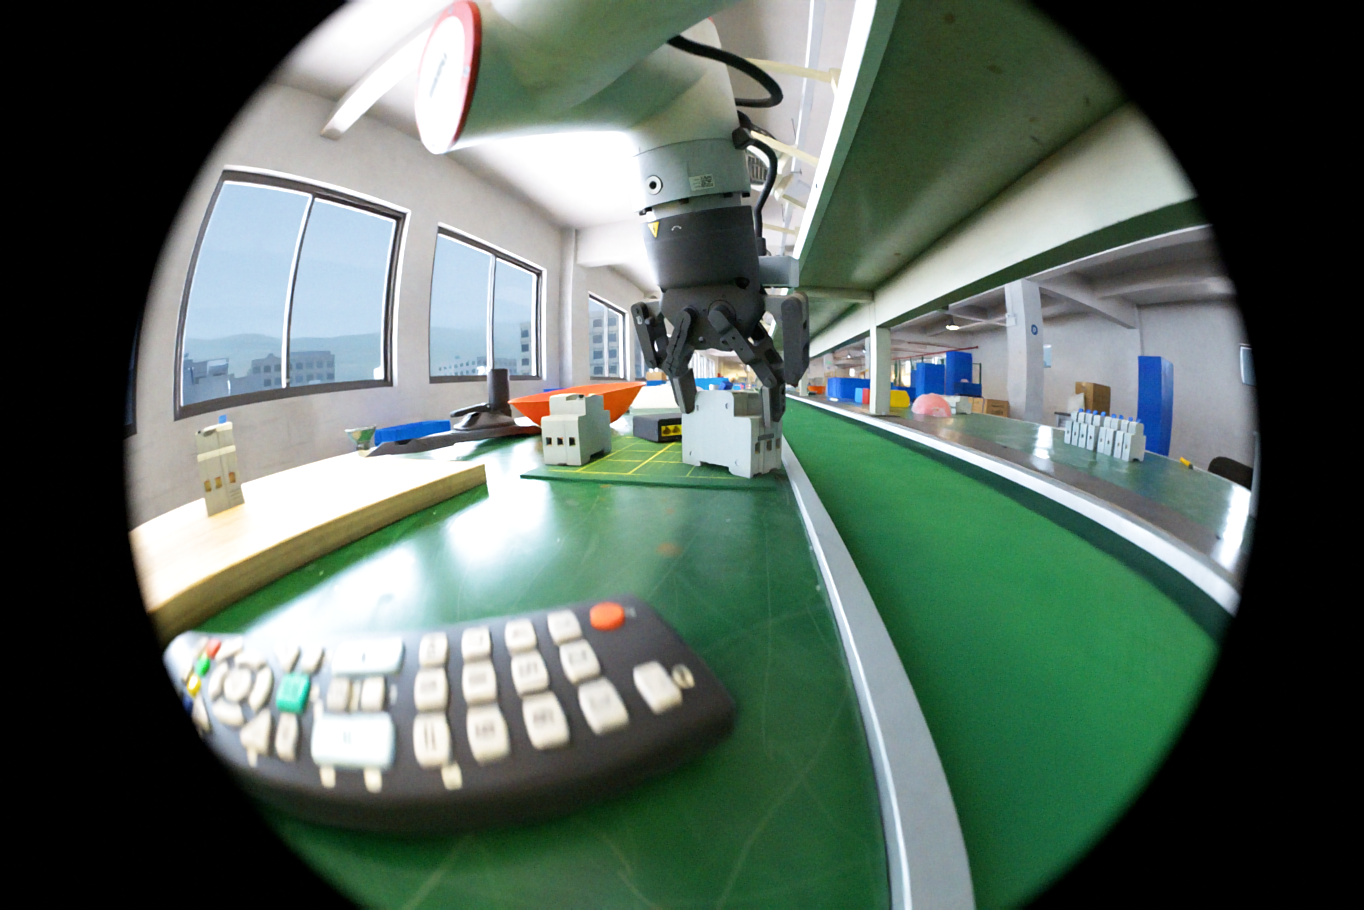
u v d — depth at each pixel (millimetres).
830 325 1157
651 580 129
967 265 311
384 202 1684
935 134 160
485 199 2943
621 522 188
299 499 137
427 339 2626
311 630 60
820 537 149
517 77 62
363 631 73
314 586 84
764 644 91
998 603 87
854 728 57
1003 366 9201
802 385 2000
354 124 906
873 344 724
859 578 112
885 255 473
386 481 196
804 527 176
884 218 348
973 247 287
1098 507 121
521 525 179
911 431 480
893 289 570
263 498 125
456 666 51
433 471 229
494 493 236
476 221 2917
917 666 71
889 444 422
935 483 239
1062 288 3335
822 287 710
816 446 413
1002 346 9103
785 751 54
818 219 372
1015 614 78
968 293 355
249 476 928
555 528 177
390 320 2199
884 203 309
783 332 208
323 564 102
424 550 138
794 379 225
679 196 158
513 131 92
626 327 8175
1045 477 198
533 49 50
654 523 187
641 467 308
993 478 241
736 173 157
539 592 117
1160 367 1093
